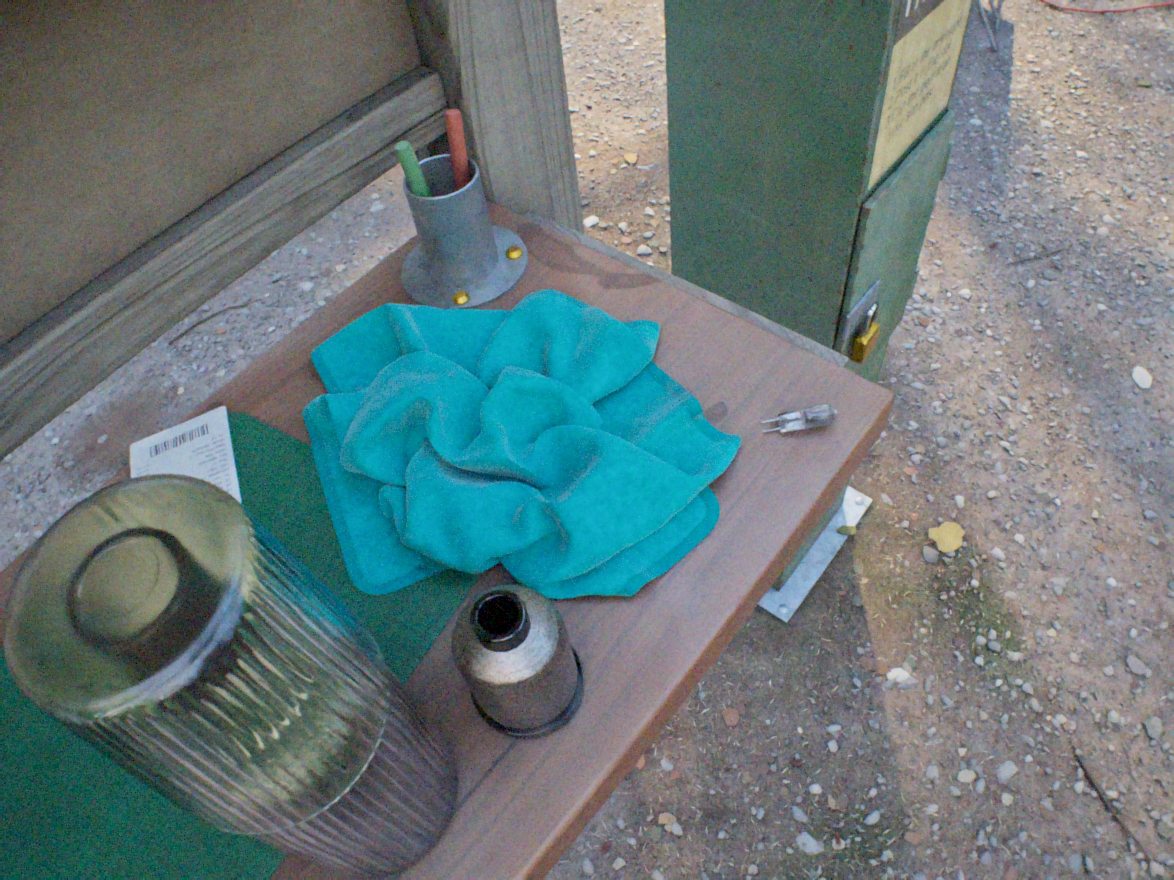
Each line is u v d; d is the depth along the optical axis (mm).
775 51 682
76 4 350
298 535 429
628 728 354
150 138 412
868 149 691
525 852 325
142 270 428
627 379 459
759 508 416
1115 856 1072
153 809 345
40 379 408
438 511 401
